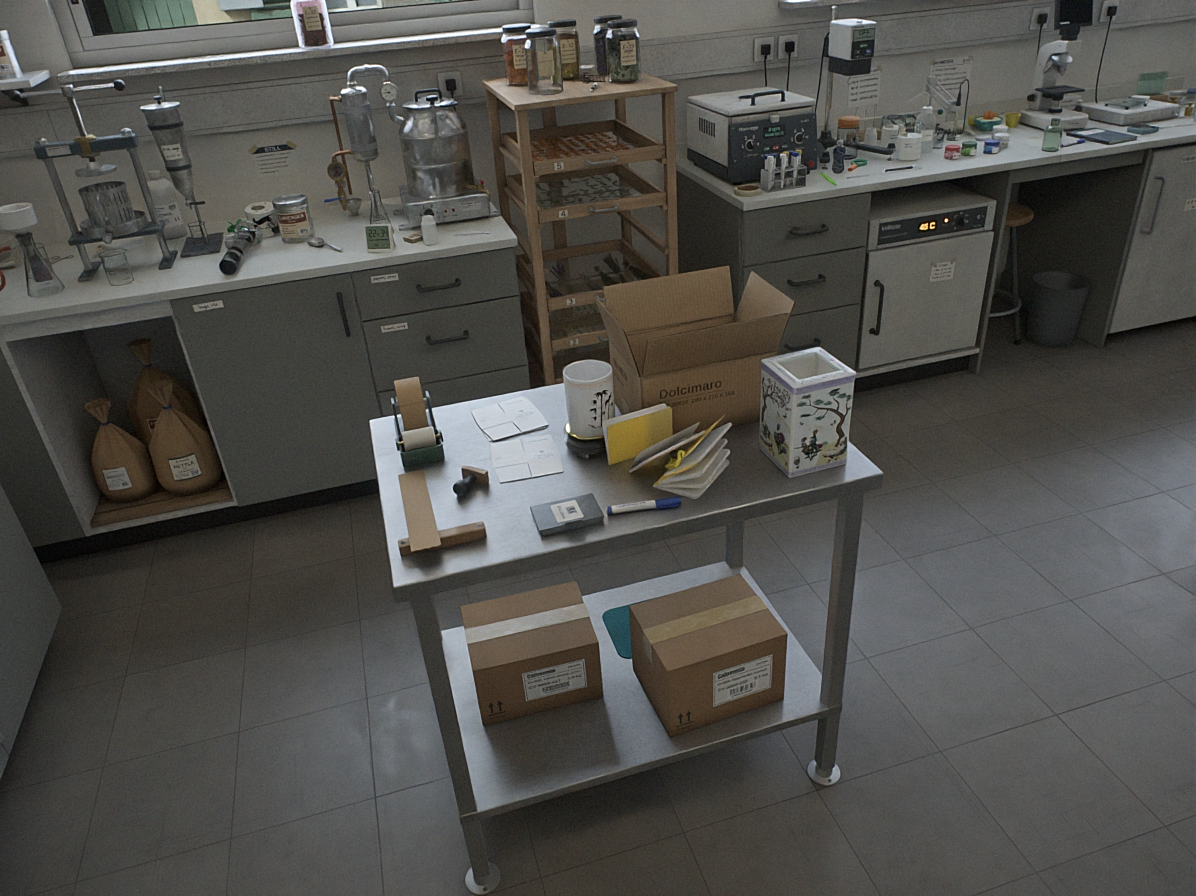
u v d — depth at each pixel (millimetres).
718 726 1912
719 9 3421
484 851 1830
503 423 1857
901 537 2821
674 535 1539
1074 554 2696
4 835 2070
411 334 2914
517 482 1664
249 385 2837
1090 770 2035
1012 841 1895
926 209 3333
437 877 1908
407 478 1694
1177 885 1789
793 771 2084
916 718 2195
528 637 1945
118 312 2638
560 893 1859
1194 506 2864
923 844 1902
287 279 2703
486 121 3370
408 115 2913
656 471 1666
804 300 3298
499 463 1723
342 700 2370
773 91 3150
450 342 2967
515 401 1939
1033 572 2637
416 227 3016
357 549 2951
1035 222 4106
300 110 3126
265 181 3245
